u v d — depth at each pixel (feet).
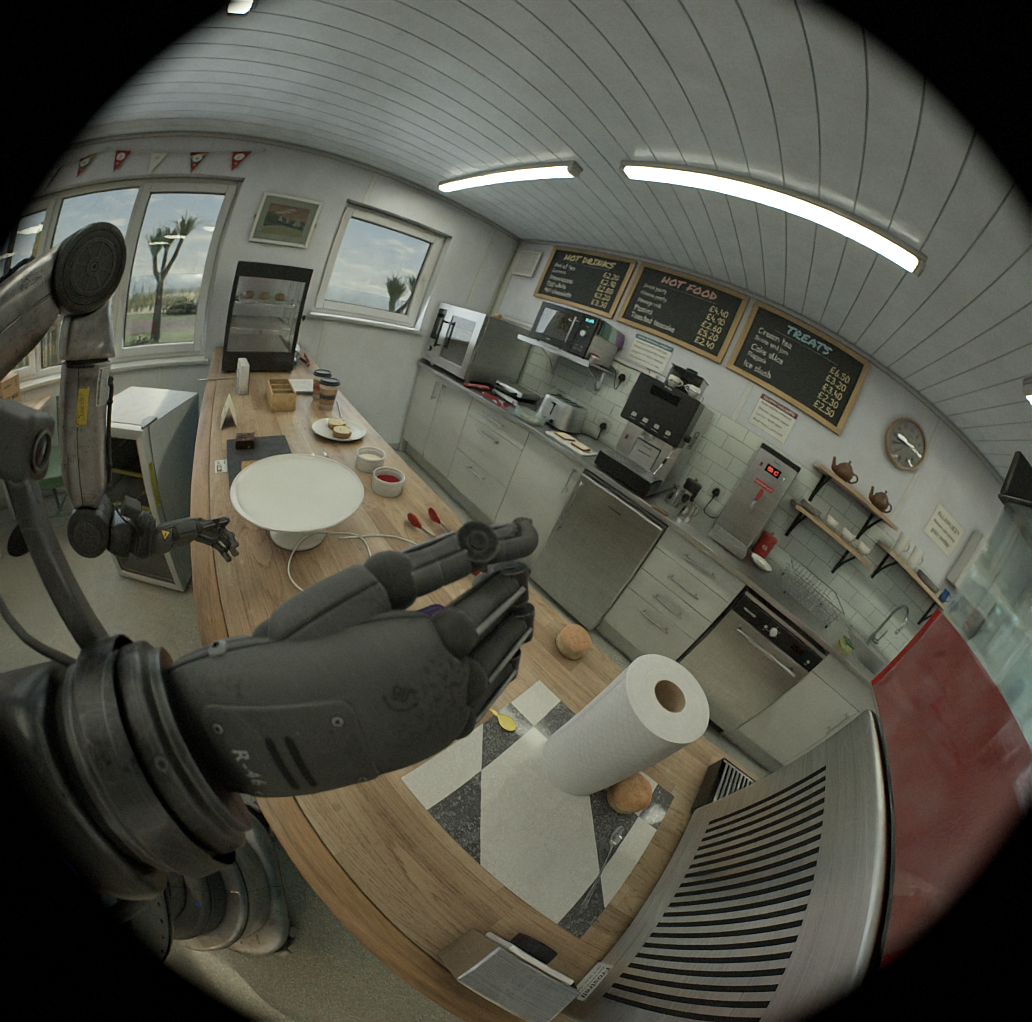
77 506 0.417
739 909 0.322
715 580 4.711
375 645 0.220
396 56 0.956
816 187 1.341
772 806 0.680
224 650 0.168
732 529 5.243
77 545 0.420
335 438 3.163
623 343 6.845
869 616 4.111
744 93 0.751
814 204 1.551
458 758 1.207
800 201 1.628
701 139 1.650
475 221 6.808
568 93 1.584
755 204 2.283
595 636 6.394
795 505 4.630
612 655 6.073
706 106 1.134
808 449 4.824
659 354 6.442
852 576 4.396
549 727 1.509
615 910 0.655
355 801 0.852
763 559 5.019
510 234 7.722
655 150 2.194
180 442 2.893
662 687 1.115
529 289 8.258
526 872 0.797
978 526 2.214
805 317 4.254
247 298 3.232
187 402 2.859
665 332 6.216
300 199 3.683
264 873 0.893
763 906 0.273
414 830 0.843
